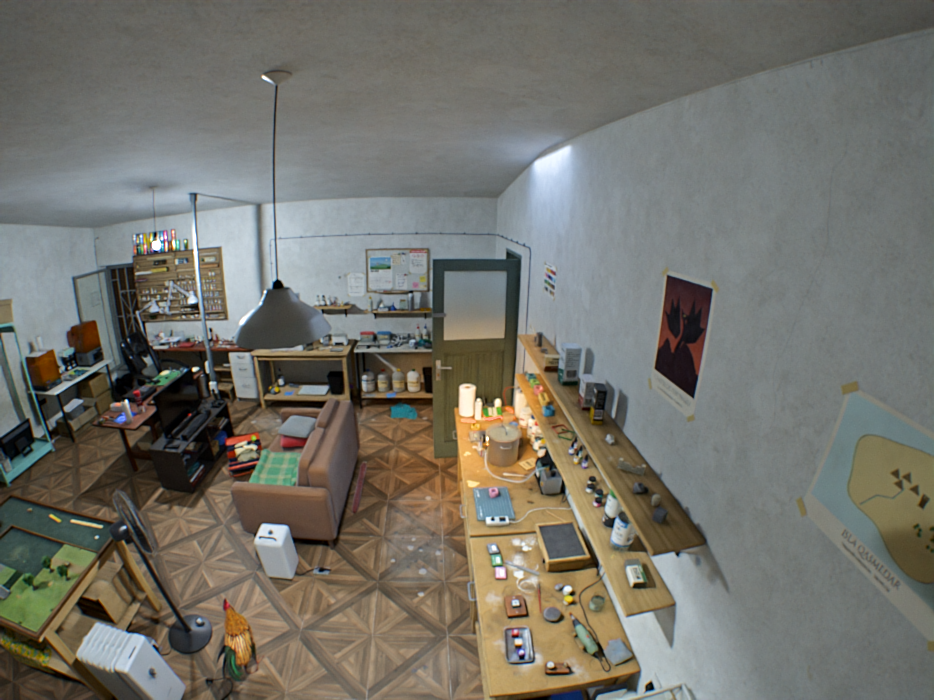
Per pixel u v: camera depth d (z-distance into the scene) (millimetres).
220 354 5275
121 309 5105
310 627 2131
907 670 307
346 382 4962
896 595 377
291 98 1226
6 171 1130
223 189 3521
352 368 5416
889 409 467
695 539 993
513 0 592
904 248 429
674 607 1085
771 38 523
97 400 4250
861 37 390
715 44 627
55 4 308
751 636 712
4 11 260
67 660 1072
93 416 4036
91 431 3895
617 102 1254
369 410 5151
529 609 1545
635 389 1526
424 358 5550
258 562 2599
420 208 4930
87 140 1124
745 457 870
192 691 1488
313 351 4840
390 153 2844
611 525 1458
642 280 1458
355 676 1835
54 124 817
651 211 1351
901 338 447
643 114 1313
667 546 982
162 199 3494
